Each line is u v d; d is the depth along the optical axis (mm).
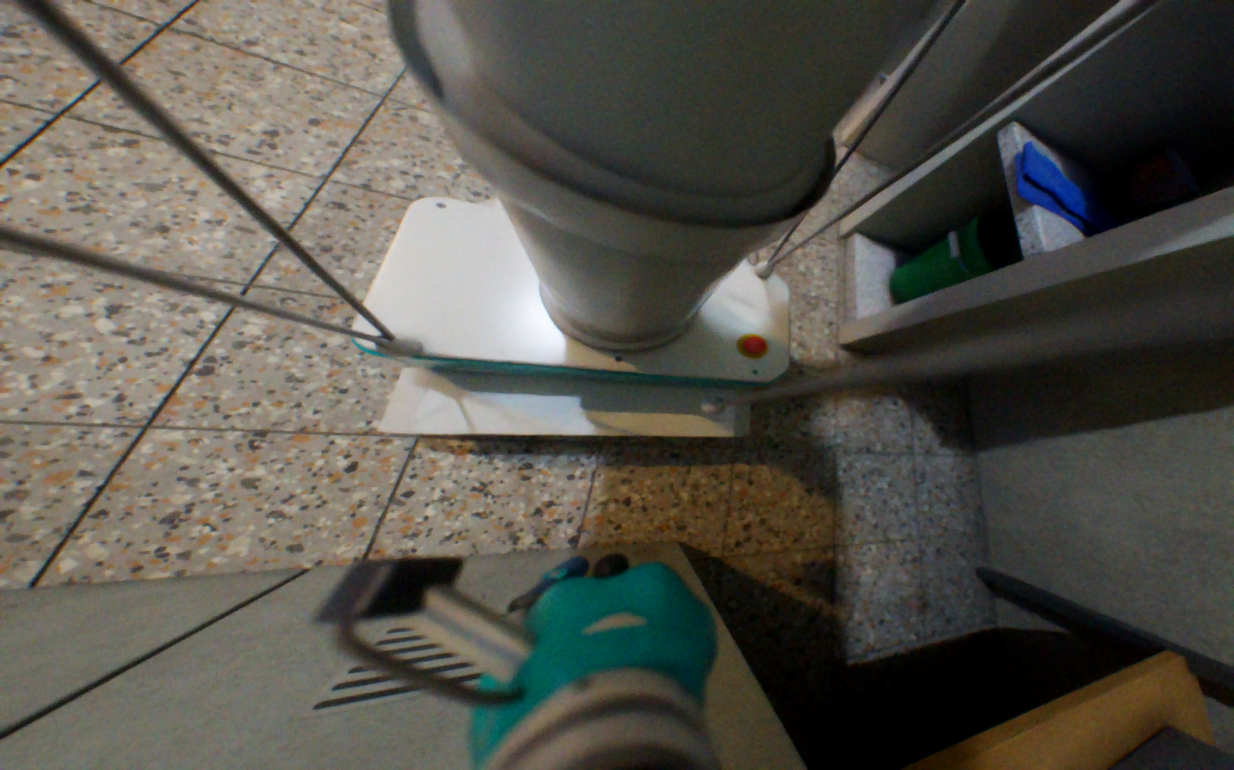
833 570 653
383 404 455
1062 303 476
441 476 459
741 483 624
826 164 172
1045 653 691
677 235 125
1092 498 682
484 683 107
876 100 915
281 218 466
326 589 341
